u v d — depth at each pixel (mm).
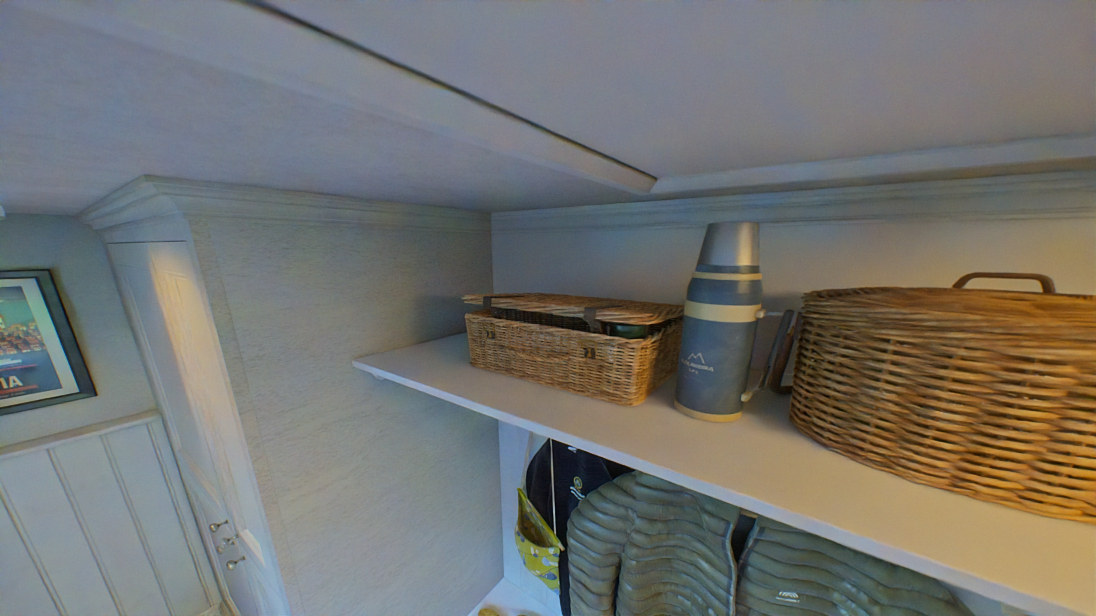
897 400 398
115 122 300
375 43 185
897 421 405
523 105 265
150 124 304
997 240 550
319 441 813
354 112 276
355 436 881
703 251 517
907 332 377
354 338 838
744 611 807
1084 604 266
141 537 1429
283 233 693
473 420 1213
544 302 698
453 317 1068
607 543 931
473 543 1323
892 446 413
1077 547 317
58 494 1241
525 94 246
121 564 1395
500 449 1347
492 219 1079
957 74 217
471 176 525
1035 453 344
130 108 269
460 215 985
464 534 1274
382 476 962
